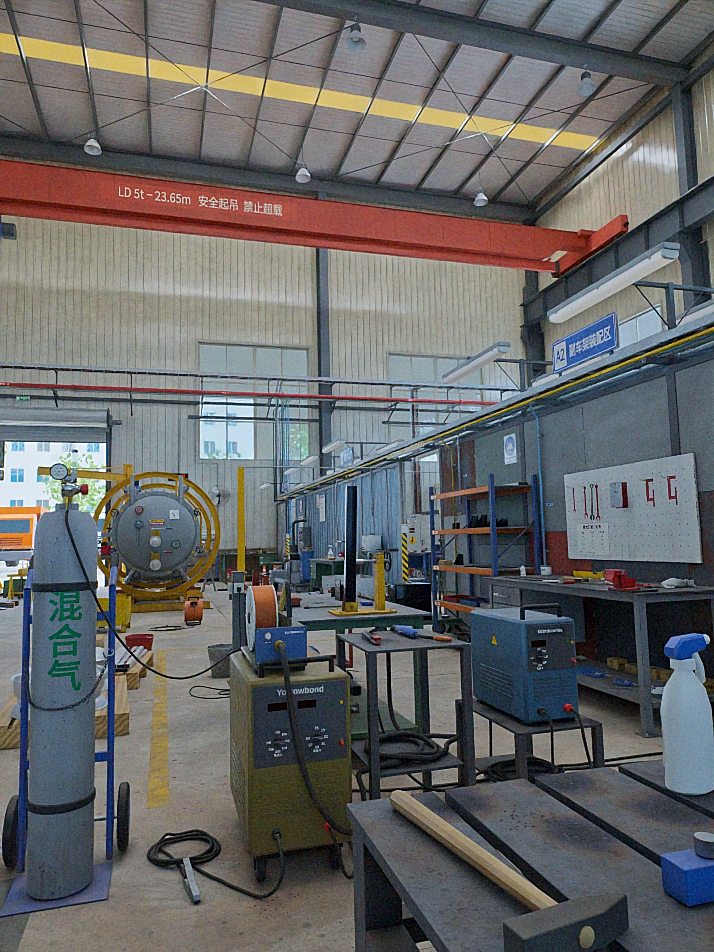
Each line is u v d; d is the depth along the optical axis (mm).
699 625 4419
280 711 2338
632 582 4064
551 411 6109
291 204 17701
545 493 6209
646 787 1070
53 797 2264
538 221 24254
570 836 903
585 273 20611
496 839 912
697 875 729
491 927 697
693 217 16407
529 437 6484
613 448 5271
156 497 11673
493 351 6027
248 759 2304
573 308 4863
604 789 1066
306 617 3536
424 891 771
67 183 16115
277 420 20975
